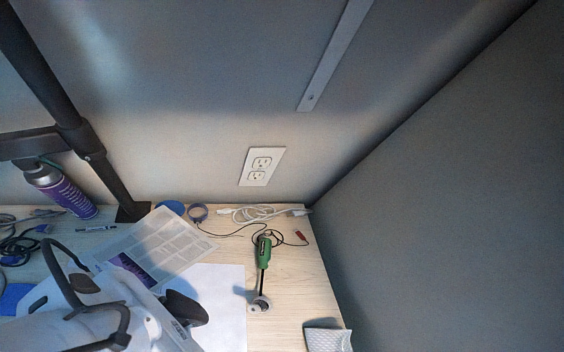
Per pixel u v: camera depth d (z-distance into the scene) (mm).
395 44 207
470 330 209
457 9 183
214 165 385
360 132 311
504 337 186
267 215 459
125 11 185
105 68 229
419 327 258
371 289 330
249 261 419
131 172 406
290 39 204
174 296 305
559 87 157
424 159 252
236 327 355
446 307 230
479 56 202
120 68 229
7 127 305
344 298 392
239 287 391
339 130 308
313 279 397
